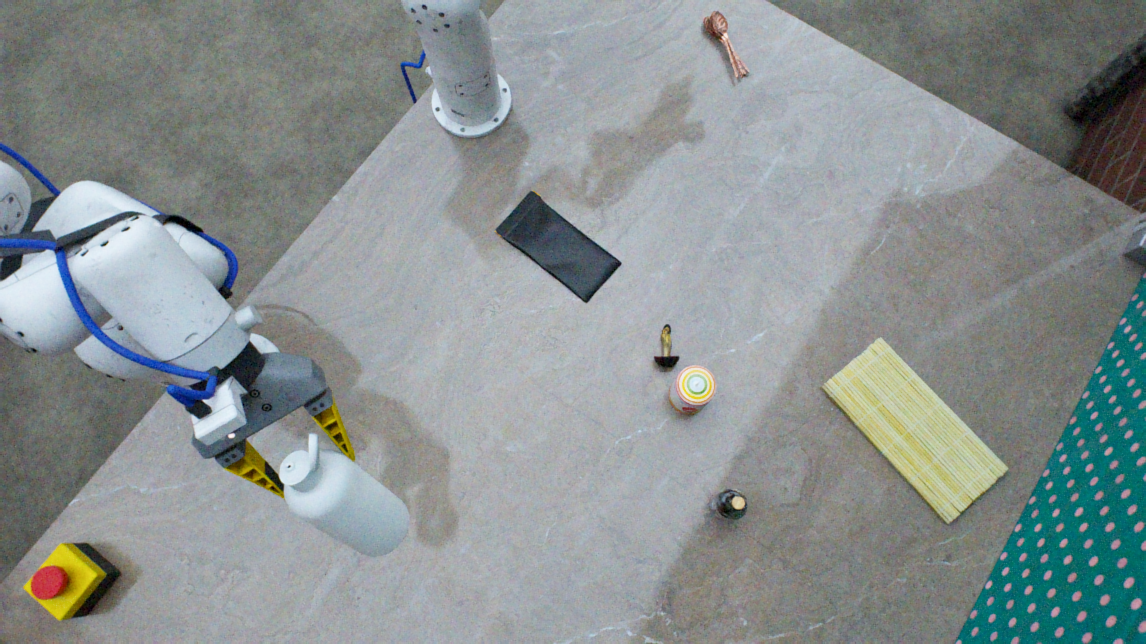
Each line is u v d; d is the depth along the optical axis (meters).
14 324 0.571
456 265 1.085
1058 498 0.922
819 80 1.171
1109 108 1.915
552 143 1.141
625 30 1.199
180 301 0.584
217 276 0.795
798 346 1.047
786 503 0.986
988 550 0.967
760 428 1.015
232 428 0.578
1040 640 0.787
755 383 1.033
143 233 0.564
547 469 1.001
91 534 0.979
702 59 1.183
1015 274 1.076
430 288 1.075
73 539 0.978
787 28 1.199
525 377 1.037
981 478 0.984
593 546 0.972
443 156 1.136
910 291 1.070
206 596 0.957
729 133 1.145
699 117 1.153
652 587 0.957
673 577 0.961
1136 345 0.973
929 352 1.044
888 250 1.088
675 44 1.191
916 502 0.985
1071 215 1.103
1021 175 1.122
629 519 0.982
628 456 1.005
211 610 0.952
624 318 1.061
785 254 1.087
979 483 0.983
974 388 1.029
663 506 0.986
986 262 1.082
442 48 0.954
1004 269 1.079
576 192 1.117
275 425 1.020
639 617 0.947
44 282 0.580
